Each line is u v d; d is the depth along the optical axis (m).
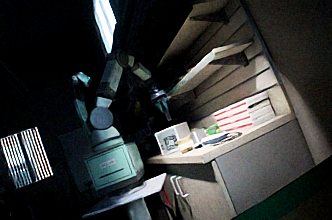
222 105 1.531
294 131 1.016
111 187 1.122
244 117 1.119
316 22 0.806
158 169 1.732
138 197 1.050
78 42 7.175
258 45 1.083
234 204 0.881
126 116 3.968
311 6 0.801
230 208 0.876
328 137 0.911
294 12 0.874
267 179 0.937
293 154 0.991
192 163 0.999
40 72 6.719
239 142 0.937
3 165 5.986
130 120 3.973
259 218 0.654
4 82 6.405
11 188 5.925
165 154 1.584
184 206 1.434
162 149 1.593
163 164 1.552
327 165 0.752
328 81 0.840
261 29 1.058
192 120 2.021
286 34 0.944
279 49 1.004
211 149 0.918
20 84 5.112
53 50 6.936
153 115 2.554
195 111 1.914
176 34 1.275
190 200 1.284
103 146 1.158
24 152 6.252
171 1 1.425
